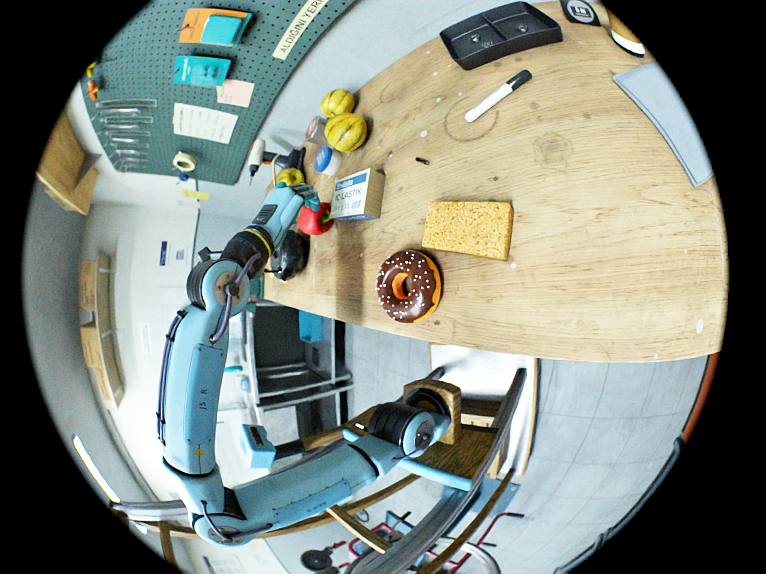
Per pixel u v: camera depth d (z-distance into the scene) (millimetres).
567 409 621
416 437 351
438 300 271
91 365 471
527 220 201
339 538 1319
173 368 155
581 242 154
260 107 490
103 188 541
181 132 476
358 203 367
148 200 967
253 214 1623
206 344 185
